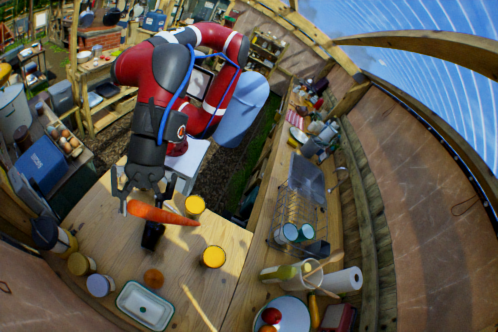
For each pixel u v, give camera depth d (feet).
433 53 0.654
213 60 13.876
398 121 3.109
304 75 12.500
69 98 3.262
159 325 1.129
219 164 6.995
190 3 22.396
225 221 2.373
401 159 2.670
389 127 3.401
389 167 2.956
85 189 2.084
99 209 1.615
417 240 1.555
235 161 7.505
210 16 18.101
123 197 0.879
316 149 4.233
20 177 0.606
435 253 1.115
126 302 1.037
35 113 1.556
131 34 8.569
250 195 5.541
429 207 1.592
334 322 1.538
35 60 4.627
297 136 5.033
